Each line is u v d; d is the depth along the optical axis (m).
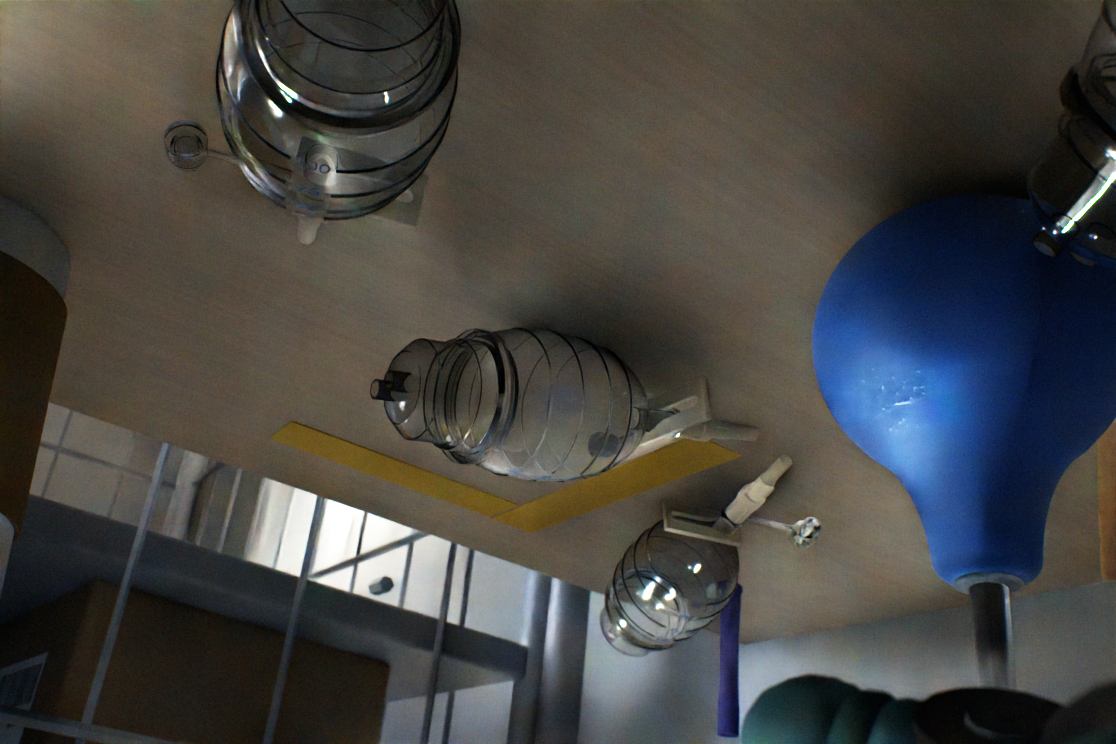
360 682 0.542
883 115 0.194
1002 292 0.179
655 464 0.341
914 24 0.175
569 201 0.228
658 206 0.225
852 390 0.197
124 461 1.252
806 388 0.286
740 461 0.332
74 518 0.447
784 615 0.464
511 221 0.237
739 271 0.242
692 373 0.287
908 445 0.191
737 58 0.186
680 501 0.366
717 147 0.207
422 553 0.844
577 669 0.543
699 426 0.293
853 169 0.208
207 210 0.248
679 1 0.177
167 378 0.332
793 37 0.180
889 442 0.195
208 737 0.486
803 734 0.096
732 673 0.417
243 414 0.348
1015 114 0.189
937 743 0.088
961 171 0.204
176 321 0.298
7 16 0.200
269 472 0.392
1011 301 0.178
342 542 0.980
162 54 0.204
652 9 0.179
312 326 0.291
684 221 0.229
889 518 0.356
